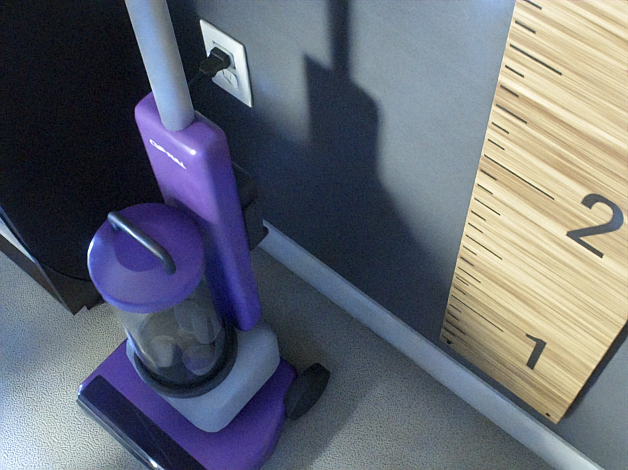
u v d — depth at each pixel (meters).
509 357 1.105
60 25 0.991
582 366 0.990
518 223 0.869
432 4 0.751
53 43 0.999
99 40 1.057
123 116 1.182
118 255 0.930
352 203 1.142
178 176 0.897
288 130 1.117
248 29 1.000
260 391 1.287
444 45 0.780
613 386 1.016
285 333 1.405
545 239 0.856
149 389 1.293
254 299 1.136
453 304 1.105
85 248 1.292
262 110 1.127
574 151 0.731
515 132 0.767
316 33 0.909
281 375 1.297
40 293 1.453
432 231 1.047
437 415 1.332
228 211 0.931
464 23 0.741
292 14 0.914
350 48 0.886
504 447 1.306
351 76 0.922
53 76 1.029
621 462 1.148
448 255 1.063
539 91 0.707
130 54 1.119
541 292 0.935
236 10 0.988
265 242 1.445
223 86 1.141
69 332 1.417
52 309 1.438
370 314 1.352
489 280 0.995
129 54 1.117
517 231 0.880
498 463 1.295
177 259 0.929
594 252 0.815
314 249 1.352
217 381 1.146
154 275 0.920
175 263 0.927
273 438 1.262
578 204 0.780
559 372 1.040
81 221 1.244
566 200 0.787
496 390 1.260
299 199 1.252
